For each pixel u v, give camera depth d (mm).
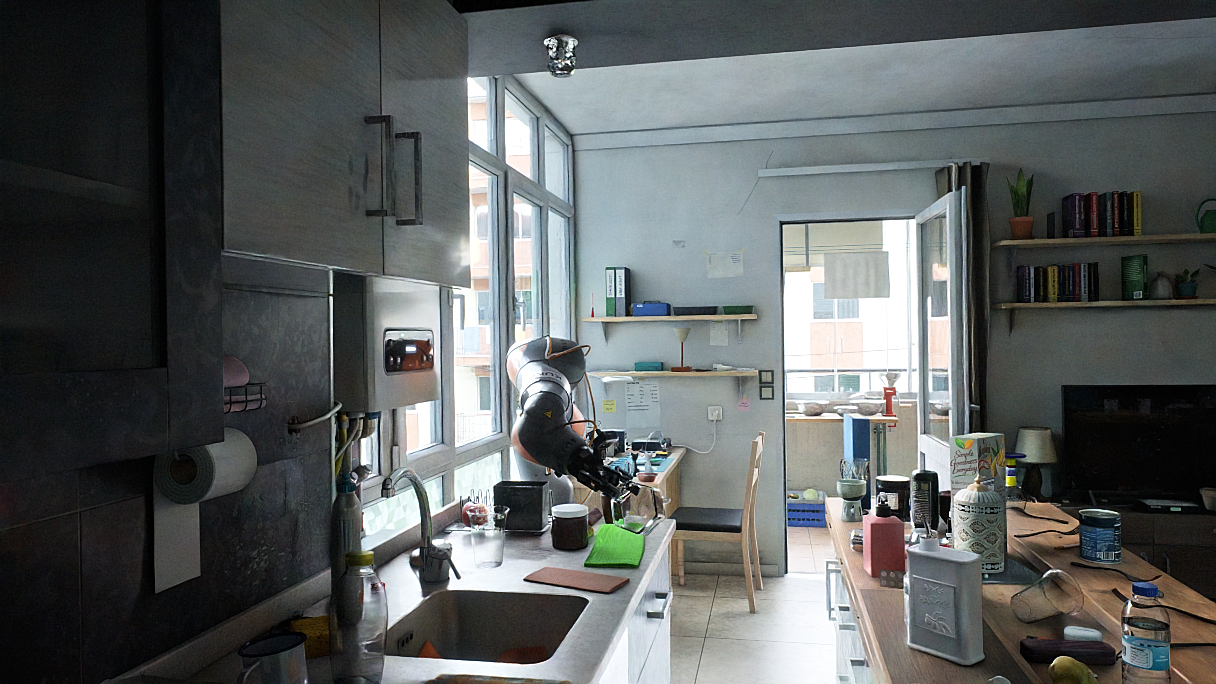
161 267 763
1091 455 4222
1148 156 4331
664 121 4611
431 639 1577
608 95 4102
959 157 4516
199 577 1266
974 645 1370
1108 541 1948
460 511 2269
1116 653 1495
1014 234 4338
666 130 4760
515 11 1697
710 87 3995
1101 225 4270
